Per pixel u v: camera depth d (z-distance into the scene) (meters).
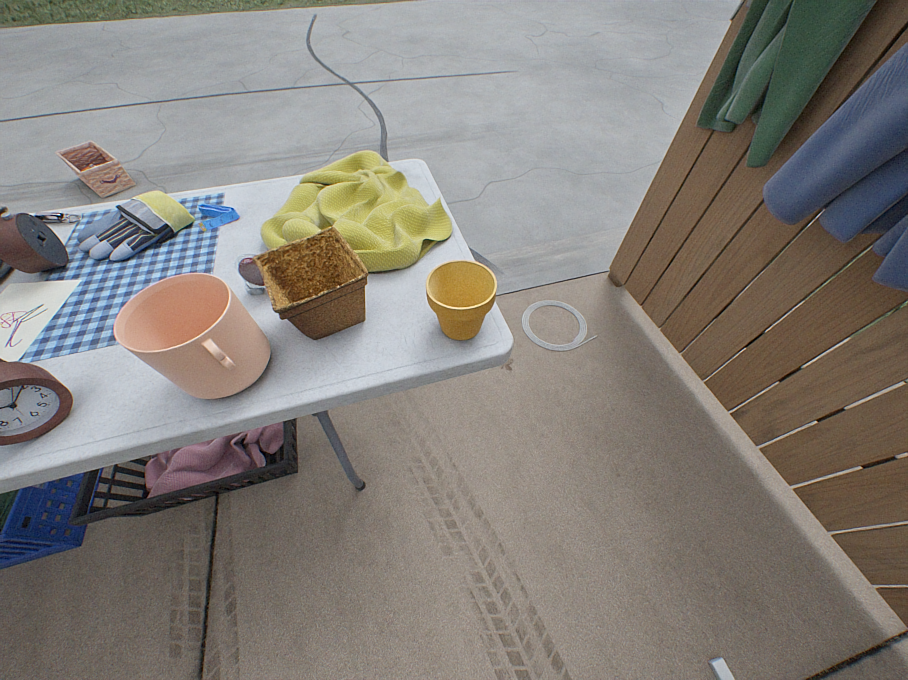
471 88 3.307
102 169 2.157
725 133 1.068
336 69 3.620
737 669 0.922
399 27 4.537
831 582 1.033
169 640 0.960
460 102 3.114
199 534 1.111
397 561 1.066
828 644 0.952
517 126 2.828
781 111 0.850
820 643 0.953
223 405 0.561
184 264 0.757
